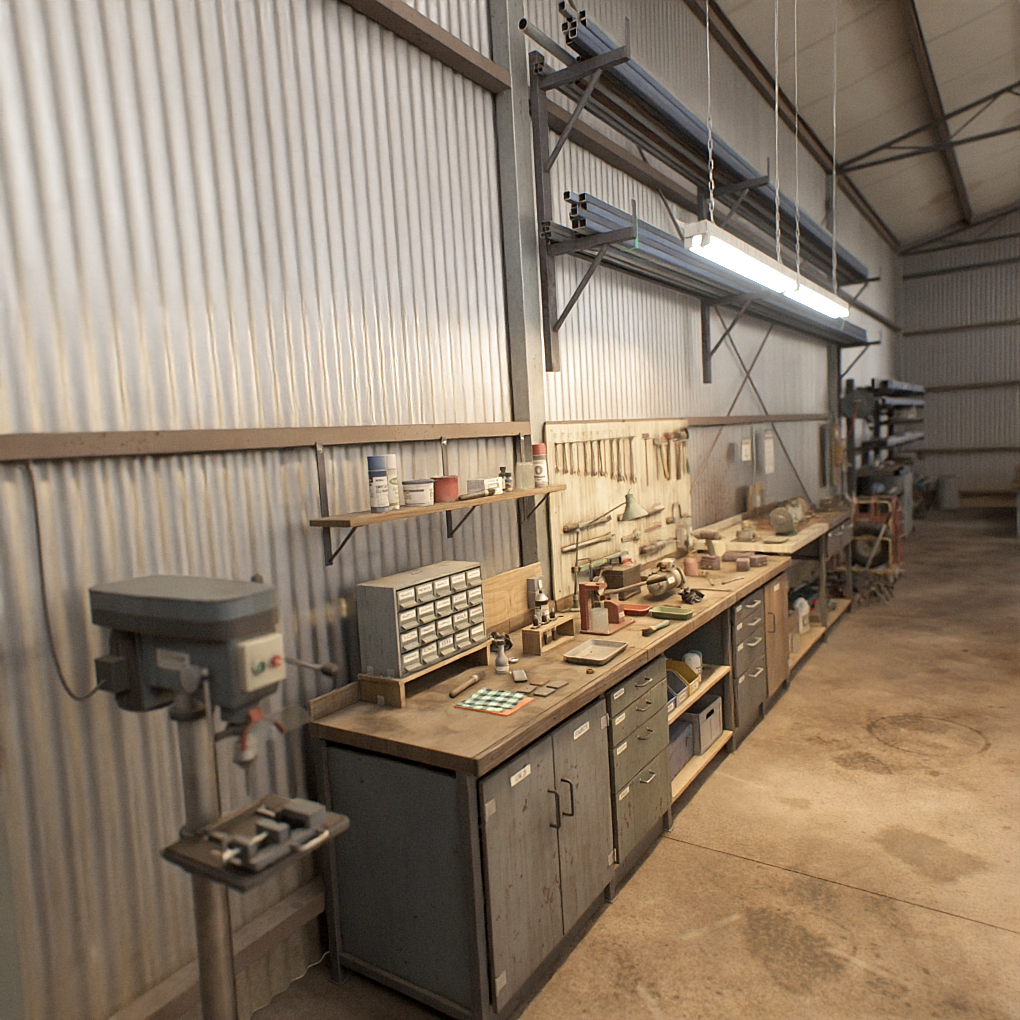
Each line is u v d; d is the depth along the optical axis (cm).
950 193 1257.8
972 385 1454.2
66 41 205.0
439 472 334.6
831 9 656.4
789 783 390.0
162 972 228.5
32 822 198.2
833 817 355.1
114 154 214.4
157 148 225.5
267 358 256.7
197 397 236.2
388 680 266.1
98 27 211.4
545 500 387.0
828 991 249.4
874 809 360.6
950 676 535.6
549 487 351.5
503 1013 242.7
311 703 257.1
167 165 227.3
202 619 167.7
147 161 223.4
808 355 906.1
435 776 232.3
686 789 389.2
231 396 245.1
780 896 298.8
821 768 404.9
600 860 287.4
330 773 258.9
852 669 560.7
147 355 223.3
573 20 342.1
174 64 229.8
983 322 1443.9
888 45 741.6
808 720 470.0
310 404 272.2
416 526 319.6
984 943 268.7
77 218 207.5
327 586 280.4
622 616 361.5
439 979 240.6
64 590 204.5
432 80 329.4
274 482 259.9
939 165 1111.3
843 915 286.0
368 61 296.6
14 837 194.3
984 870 310.1
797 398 865.9
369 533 298.8
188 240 233.8
